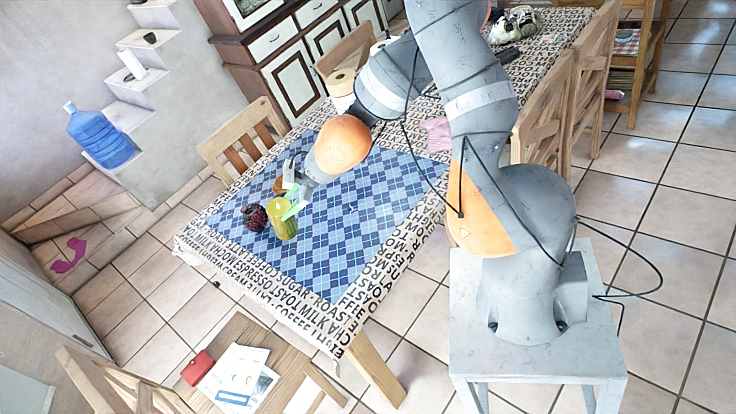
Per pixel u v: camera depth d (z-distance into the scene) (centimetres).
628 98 237.1
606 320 96.2
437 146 158.2
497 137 75.2
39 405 180.1
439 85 79.2
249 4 297.7
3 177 310.6
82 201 319.4
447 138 157.8
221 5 281.2
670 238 185.8
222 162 356.3
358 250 134.7
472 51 73.2
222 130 184.6
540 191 73.1
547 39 186.0
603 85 197.6
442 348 184.1
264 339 162.7
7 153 308.4
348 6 352.0
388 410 173.2
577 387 157.1
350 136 95.7
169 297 263.4
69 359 121.0
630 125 235.8
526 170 76.1
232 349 163.0
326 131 98.2
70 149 337.0
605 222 201.9
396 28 338.0
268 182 178.0
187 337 235.6
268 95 324.7
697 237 182.2
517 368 95.1
